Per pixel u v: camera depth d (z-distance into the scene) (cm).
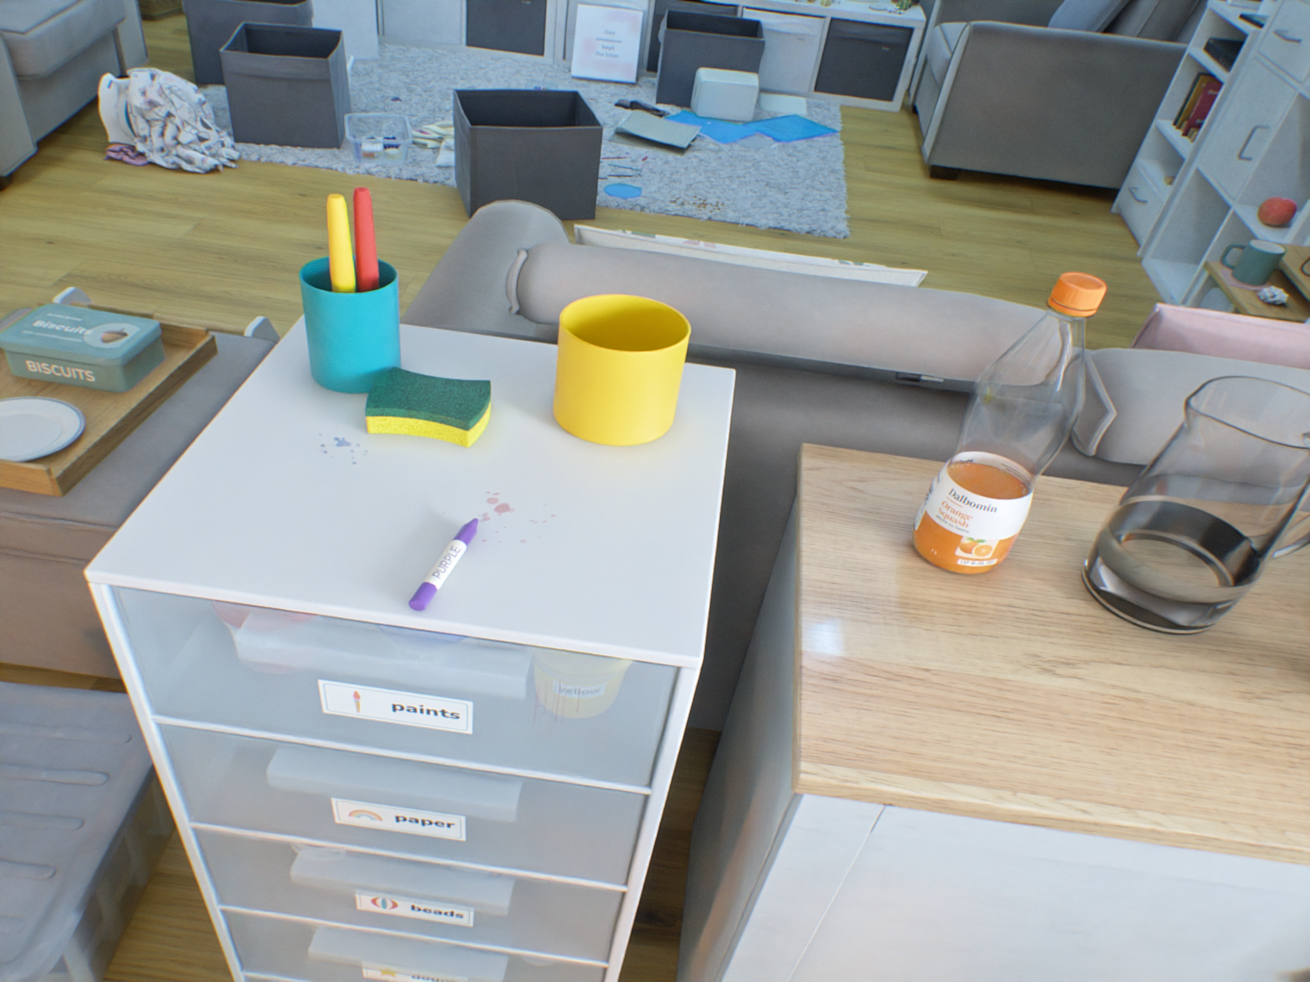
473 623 66.8
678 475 81.8
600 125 305.1
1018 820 69.4
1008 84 357.6
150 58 409.9
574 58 433.5
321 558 70.3
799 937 87.0
